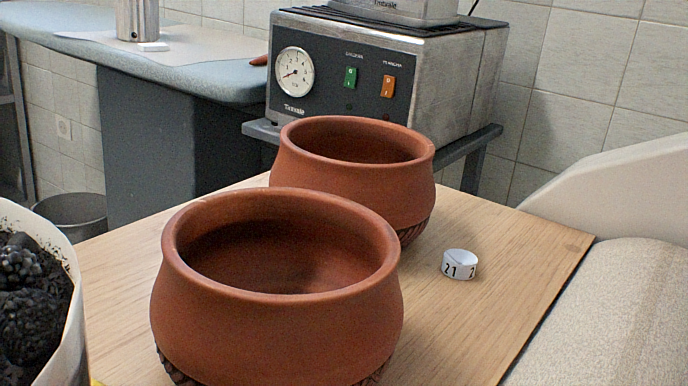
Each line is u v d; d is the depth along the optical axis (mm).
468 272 421
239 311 247
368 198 404
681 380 323
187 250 322
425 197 431
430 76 824
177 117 1209
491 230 504
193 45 1261
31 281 196
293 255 370
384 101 845
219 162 1290
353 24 854
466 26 942
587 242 501
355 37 844
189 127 1197
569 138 1113
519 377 329
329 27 865
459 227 503
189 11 1589
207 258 346
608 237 513
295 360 251
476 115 1031
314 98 915
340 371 260
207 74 1034
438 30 863
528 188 1187
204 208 321
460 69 907
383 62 827
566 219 530
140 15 1201
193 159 1223
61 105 2081
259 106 1193
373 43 830
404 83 818
